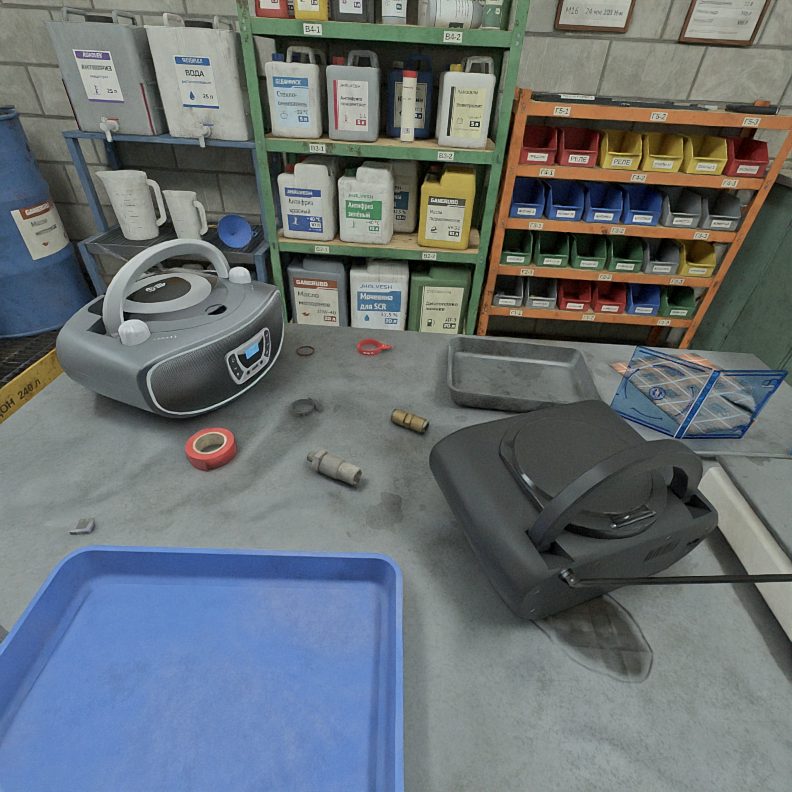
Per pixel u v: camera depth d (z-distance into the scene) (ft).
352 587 1.354
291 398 2.127
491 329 8.672
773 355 6.333
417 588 1.378
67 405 2.011
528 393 2.226
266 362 2.192
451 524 1.578
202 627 1.242
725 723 1.123
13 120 5.919
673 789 1.013
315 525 1.549
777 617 1.309
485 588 1.388
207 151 7.011
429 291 6.837
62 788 0.959
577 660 1.228
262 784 0.979
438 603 1.342
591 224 6.422
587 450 1.396
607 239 6.954
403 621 1.294
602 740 1.082
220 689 1.122
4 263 6.180
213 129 6.024
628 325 8.453
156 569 1.334
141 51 5.700
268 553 1.308
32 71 6.489
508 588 1.164
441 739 1.069
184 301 1.988
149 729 1.049
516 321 8.534
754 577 1.007
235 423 1.963
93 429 1.891
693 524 1.269
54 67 6.453
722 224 6.347
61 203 7.657
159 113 6.179
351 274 6.790
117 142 7.006
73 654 1.172
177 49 5.505
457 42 4.864
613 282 7.677
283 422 1.983
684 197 6.725
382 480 1.731
